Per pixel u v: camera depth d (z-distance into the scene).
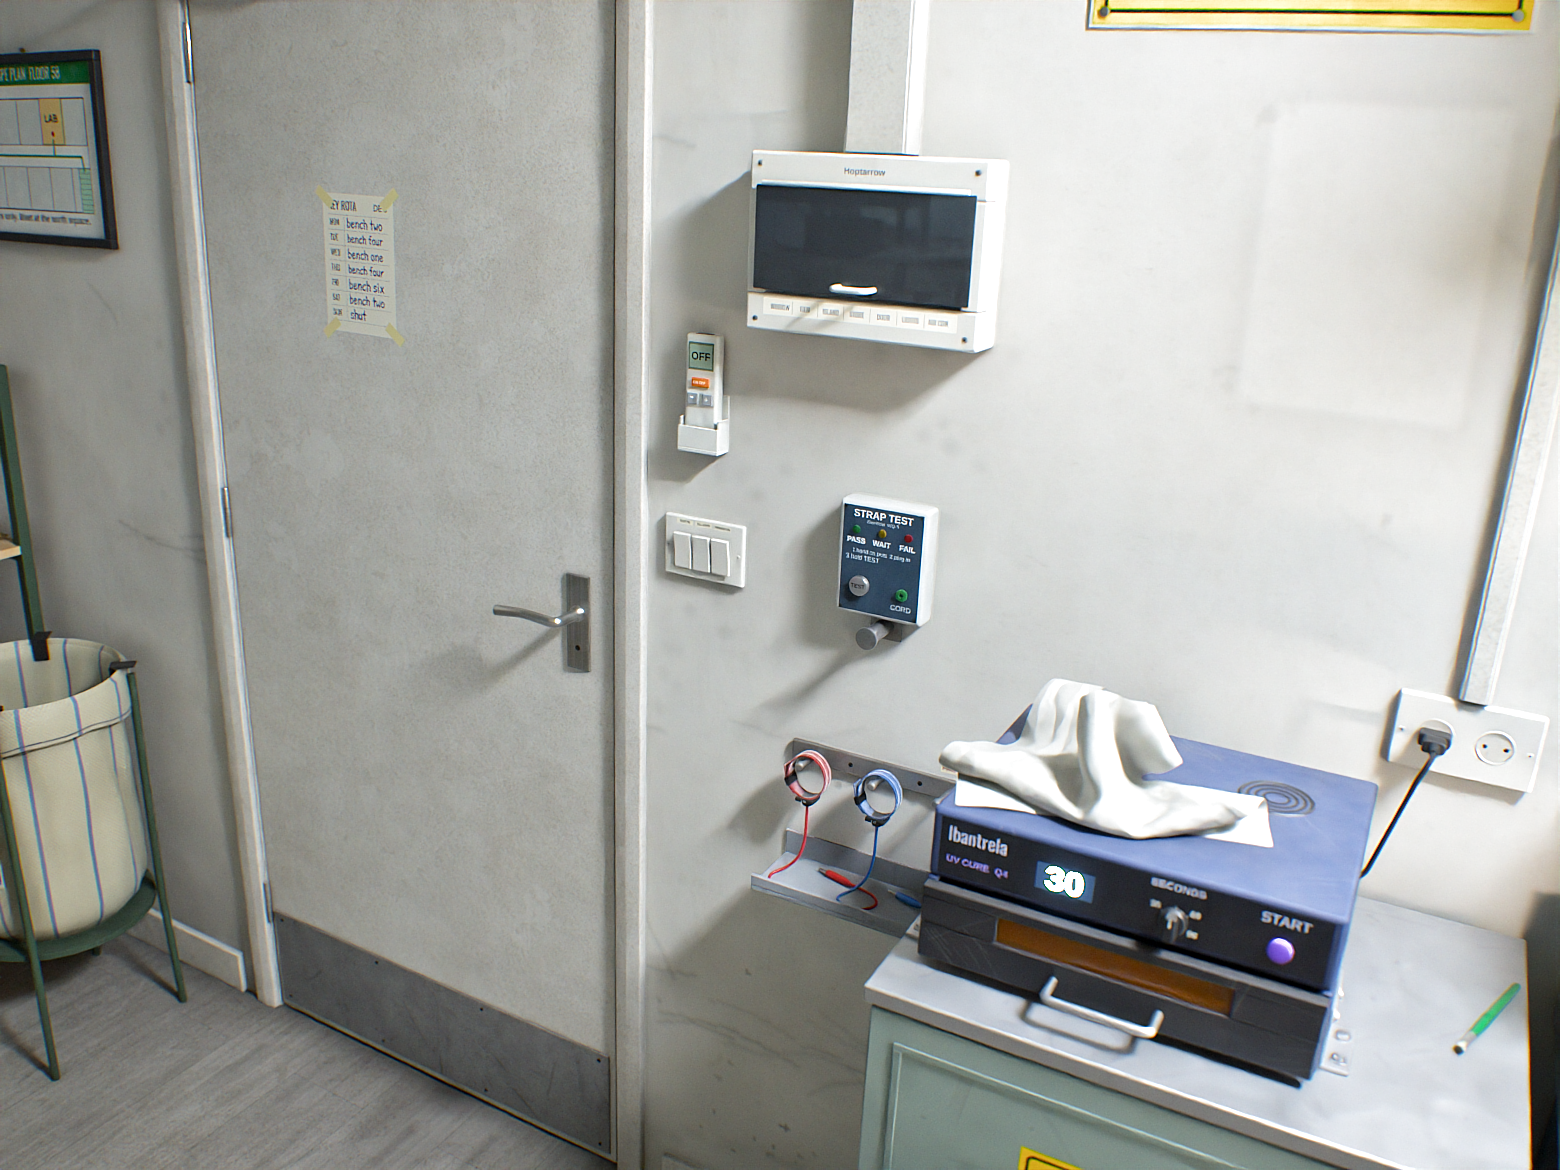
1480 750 1.330
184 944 2.676
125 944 2.746
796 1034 1.915
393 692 2.156
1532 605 1.278
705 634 1.800
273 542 2.208
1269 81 1.271
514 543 1.934
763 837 1.845
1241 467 1.386
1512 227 1.200
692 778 1.881
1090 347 1.433
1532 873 1.344
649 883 1.980
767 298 1.545
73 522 2.493
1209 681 1.466
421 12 1.762
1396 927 1.352
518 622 1.972
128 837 2.373
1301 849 1.170
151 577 2.410
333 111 1.887
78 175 2.202
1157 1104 1.118
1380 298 1.274
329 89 1.880
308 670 2.252
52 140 2.213
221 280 2.102
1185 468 1.416
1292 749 1.439
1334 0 1.220
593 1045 2.146
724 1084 2.017
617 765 1.932
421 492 2.001
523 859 2.108
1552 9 1.136
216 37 1.966
